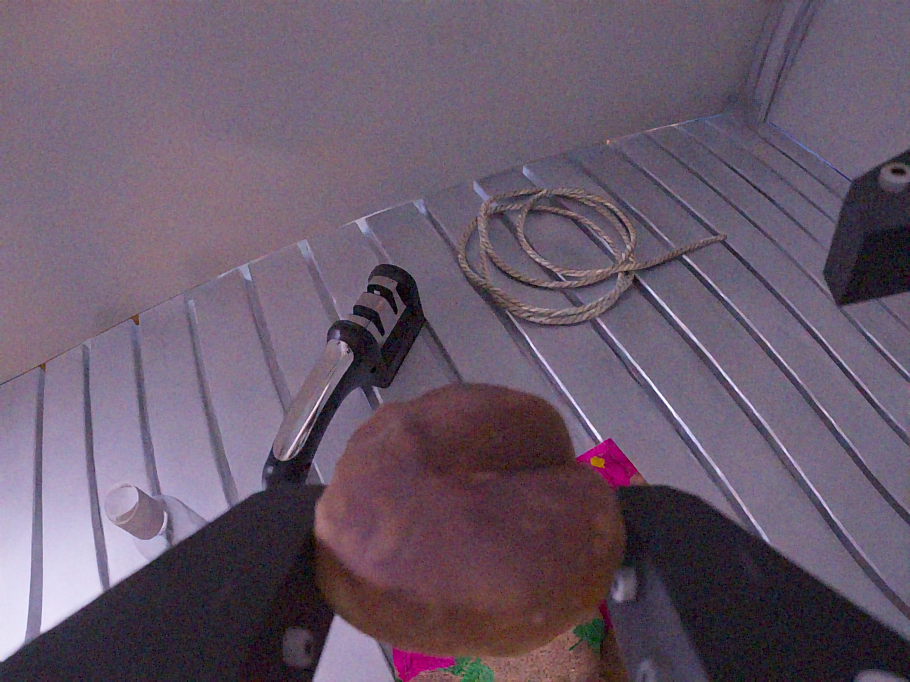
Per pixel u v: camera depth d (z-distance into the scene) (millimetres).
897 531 281
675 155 549
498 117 474
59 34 245
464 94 437
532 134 509
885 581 264
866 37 447
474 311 417
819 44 491
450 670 218
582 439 346
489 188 511
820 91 517
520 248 457
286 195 432
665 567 68
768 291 419
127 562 297
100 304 404
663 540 75
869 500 296
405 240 470
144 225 377
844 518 291
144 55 278
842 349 377
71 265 359
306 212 456
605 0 410
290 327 415
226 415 368
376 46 364
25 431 361
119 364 401
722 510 307
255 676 52
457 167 500
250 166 392
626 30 448
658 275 433
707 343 388
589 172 530
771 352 384
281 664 61
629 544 82
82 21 245
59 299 374
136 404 376
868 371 362
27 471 337
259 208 427
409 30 364
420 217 488
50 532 307
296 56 339
